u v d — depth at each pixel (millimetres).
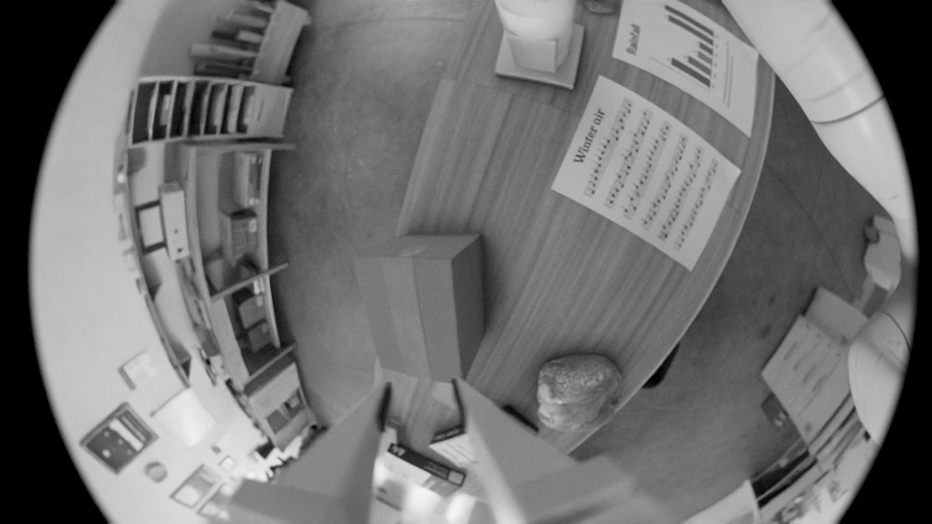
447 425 630
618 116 297
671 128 274
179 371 1045
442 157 395
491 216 407
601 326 415
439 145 390
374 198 1467
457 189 407
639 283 371
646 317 384
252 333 1851
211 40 571
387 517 3702
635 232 347
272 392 2020
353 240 1618
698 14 159
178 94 567
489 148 371
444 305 308
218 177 1302
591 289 399
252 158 1286
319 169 1516
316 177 1544
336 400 2525
